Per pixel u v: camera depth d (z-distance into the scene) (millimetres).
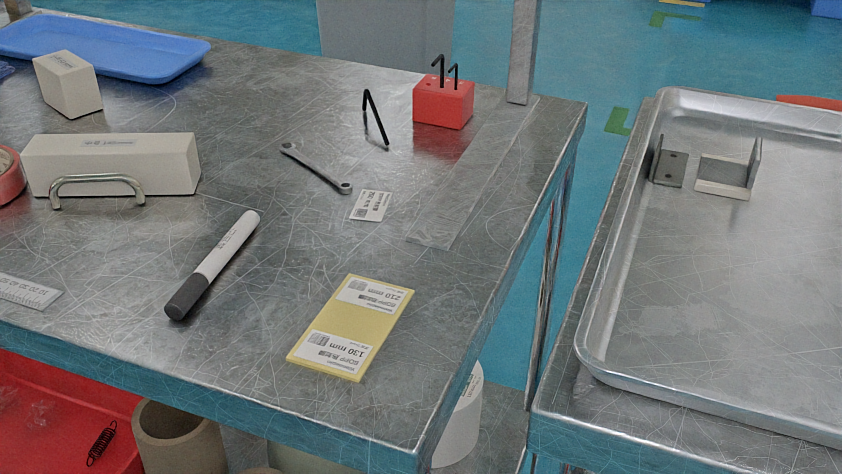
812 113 711
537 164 793
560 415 446
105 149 716
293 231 693
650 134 670
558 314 1660
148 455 877
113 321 595
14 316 599
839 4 3092
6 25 1077
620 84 2605
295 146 809
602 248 576
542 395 458
